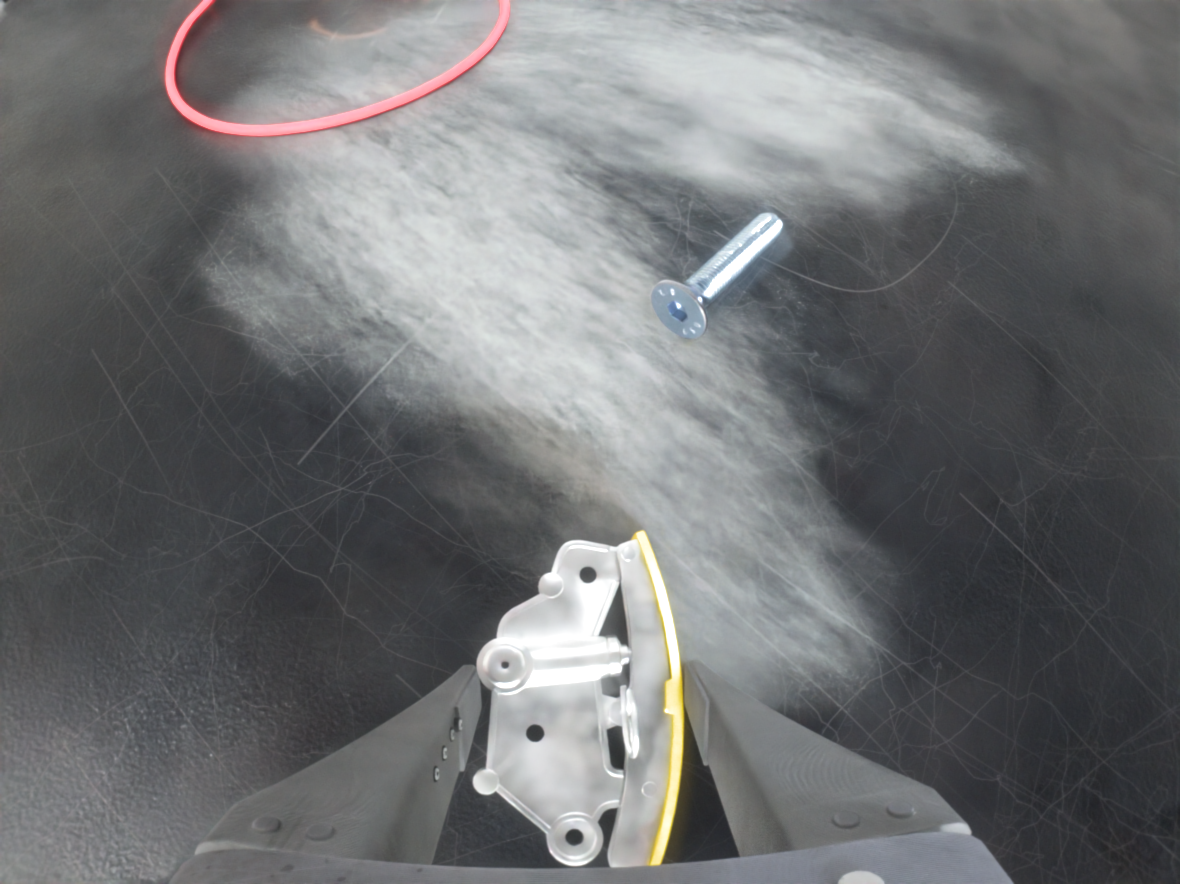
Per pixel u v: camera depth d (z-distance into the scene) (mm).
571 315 237
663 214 257
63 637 182
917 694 190
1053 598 202
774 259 250
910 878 62
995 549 209
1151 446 227
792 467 218
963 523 212
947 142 287
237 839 78
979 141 291
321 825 84
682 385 228
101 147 272
